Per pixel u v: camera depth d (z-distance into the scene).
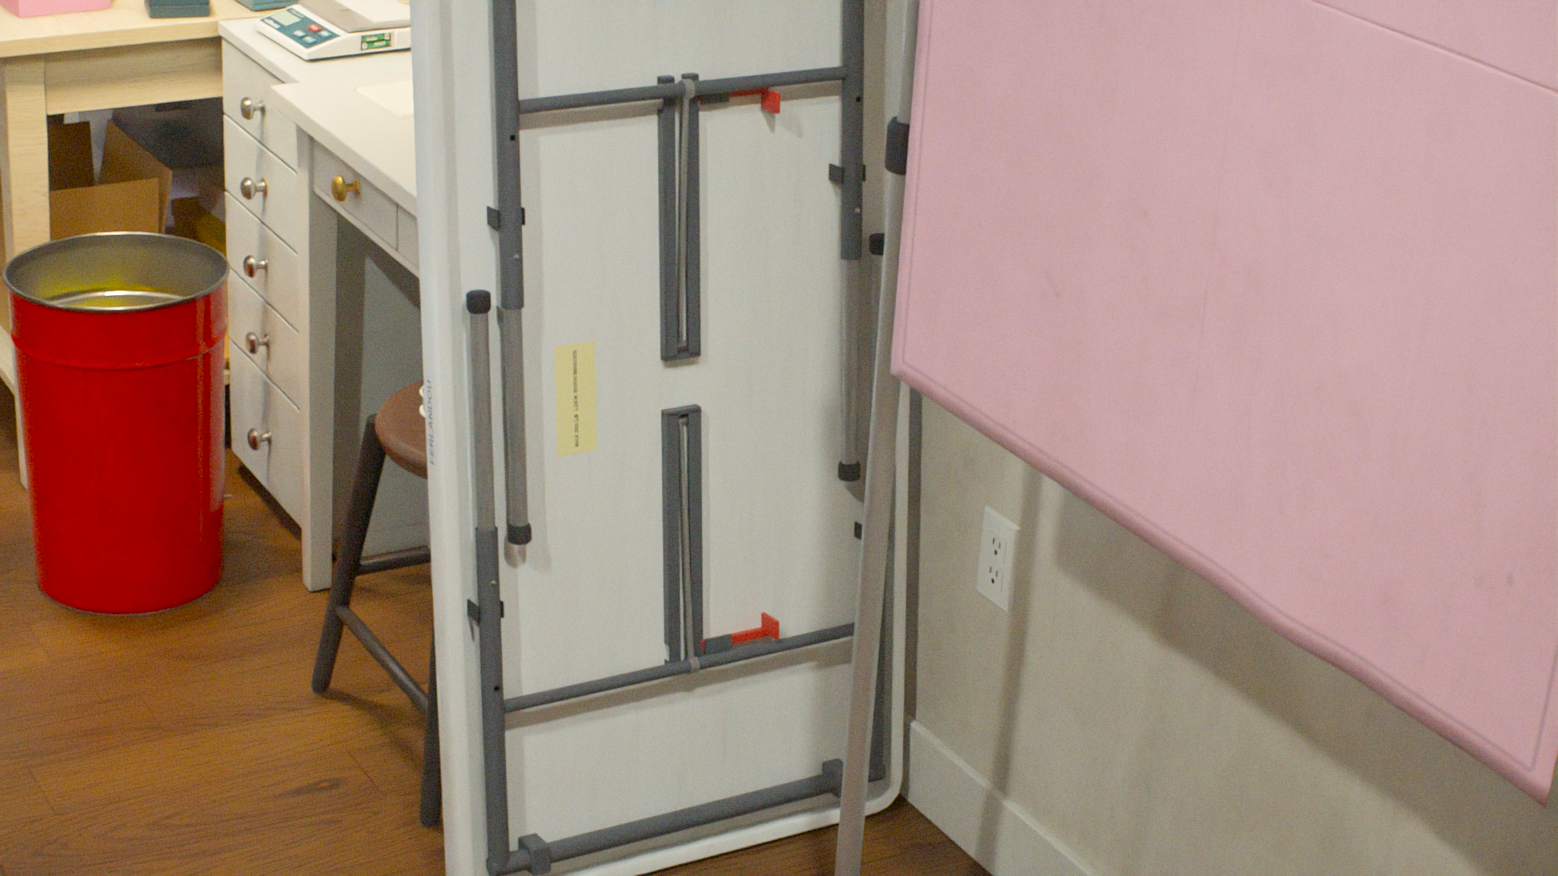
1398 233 1.941
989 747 3.183
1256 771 2.734
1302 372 2.056
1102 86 2.229
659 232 2.943
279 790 3.287
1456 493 1.930
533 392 2.920
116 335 3.505
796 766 3.247
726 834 3.209
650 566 3.060
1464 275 1.888
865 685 2.805
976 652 3.176
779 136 2.991
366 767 3.351
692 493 3.046
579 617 3.029
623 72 2.869
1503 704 1.920
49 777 3.280
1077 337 2.318
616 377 2.968
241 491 4.087
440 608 2.930
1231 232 2.112
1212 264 2.138
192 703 3.474
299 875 3.114
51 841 3.146
